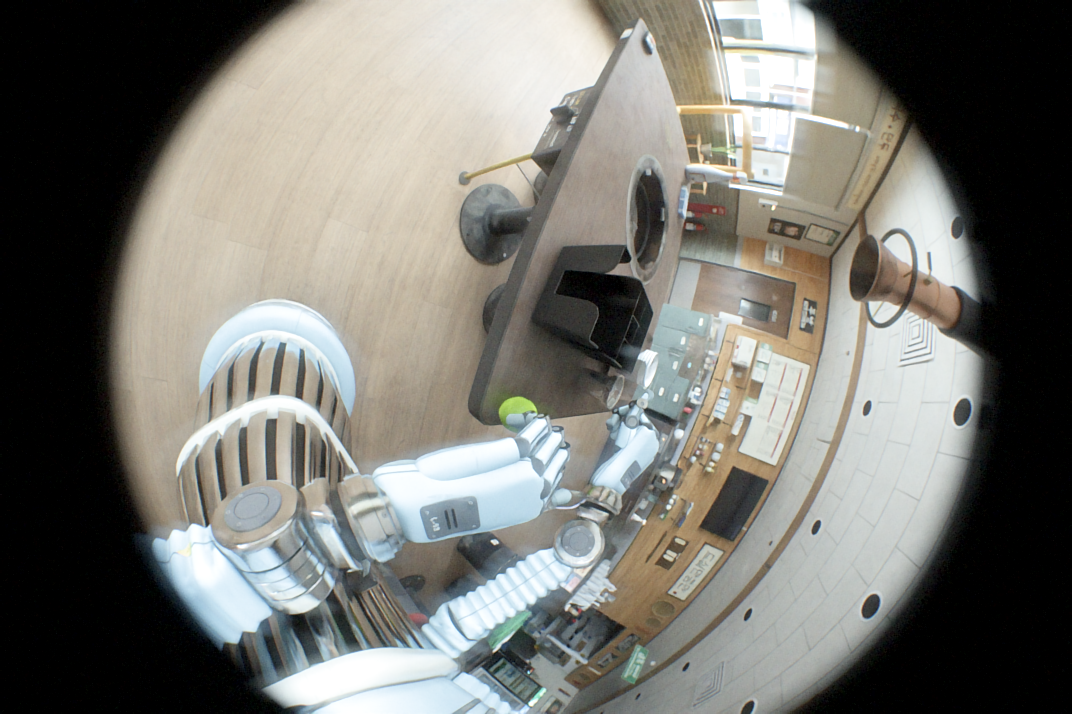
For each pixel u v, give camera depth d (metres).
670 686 1.185
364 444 0.865
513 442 0.174
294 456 0.188
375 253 0.711
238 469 0.130
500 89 0.749
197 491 0.084
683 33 0.789
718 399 3.039
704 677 0.944
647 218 0.737
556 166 0.336
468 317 1.120
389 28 0.300
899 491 0.453
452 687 0.102
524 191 1.103
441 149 0.723
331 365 0.514
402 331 0.890
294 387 0.281
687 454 3.384
